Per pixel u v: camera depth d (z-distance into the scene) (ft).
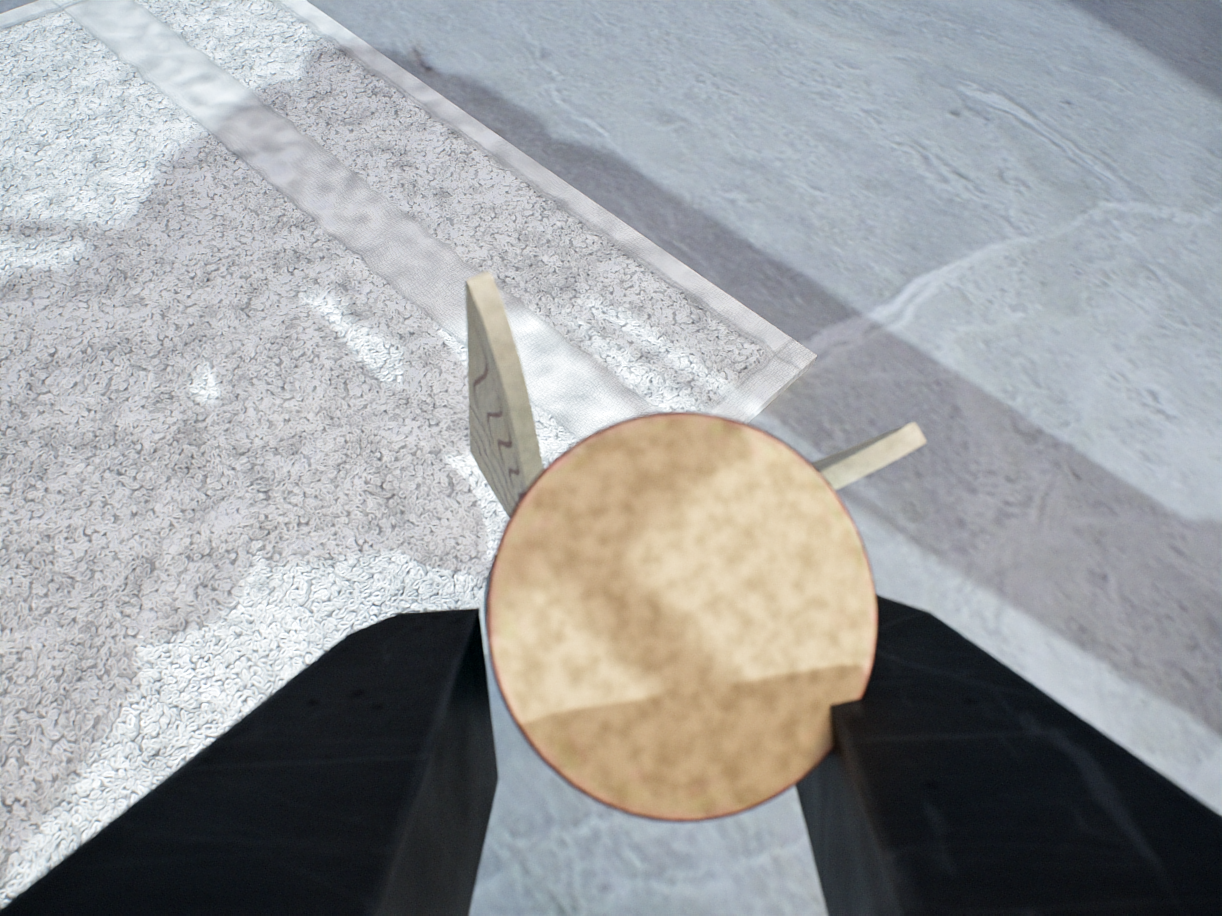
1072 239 1.129
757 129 1.205
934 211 1.138
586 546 0.288
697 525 0.297
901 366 0.985
